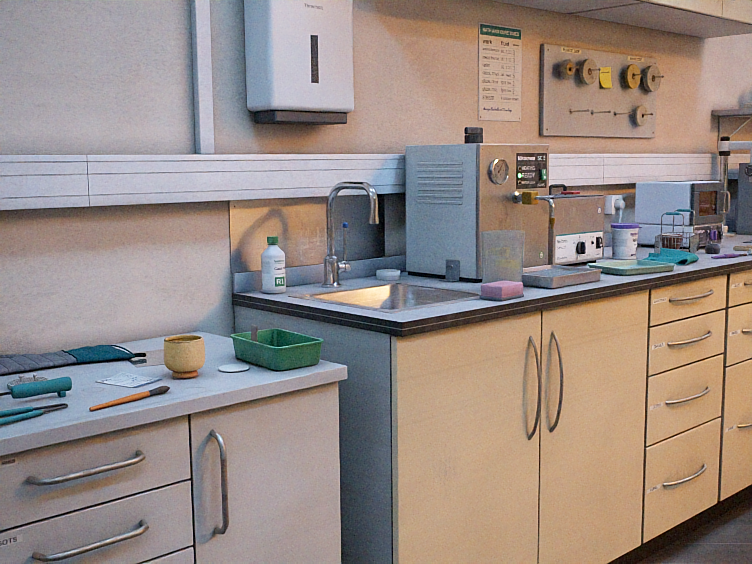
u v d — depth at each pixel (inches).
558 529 93.05
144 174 81.45
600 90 131.51
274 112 88.69
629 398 100.20
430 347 77.39
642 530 105.18
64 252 79.46
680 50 147.10
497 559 86.48
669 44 144.63
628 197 140.42
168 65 84.71
